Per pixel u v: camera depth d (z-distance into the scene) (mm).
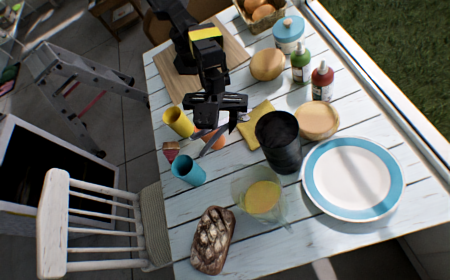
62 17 3769
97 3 2667
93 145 1993
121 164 1973
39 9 4316
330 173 648
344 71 785
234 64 963
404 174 574
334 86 775
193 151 865
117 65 2623
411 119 761
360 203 593
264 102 829
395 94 812
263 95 860
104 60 2766
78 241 1796
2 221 1244
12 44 4035
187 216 766
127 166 1940
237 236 684
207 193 775
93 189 1000
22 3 4037
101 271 1620
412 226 553
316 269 1194
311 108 693
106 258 1649
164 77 1086
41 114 2758
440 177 671
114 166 1895
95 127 2302
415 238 948
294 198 672
